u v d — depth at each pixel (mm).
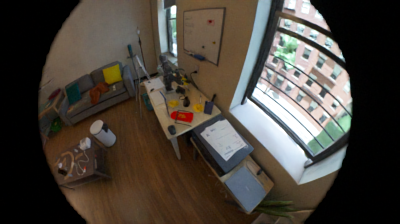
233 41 587
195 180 1149
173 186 1079
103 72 1691
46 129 1139
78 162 712
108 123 1664
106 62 1860
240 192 571
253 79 760
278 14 355
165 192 1014
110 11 1167
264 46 557
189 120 893
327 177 215
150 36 2107
